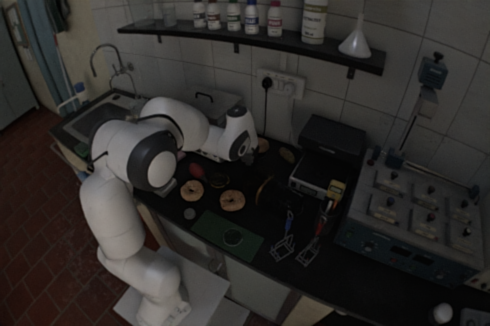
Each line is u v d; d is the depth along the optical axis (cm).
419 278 64.0
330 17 69.4
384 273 67.2
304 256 74.0
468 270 49.7
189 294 82.5
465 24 46.9
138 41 122.0
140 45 123.3
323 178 89.0
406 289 62.2
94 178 40.4
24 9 190.7
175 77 125.3
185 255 119.1
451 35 51.5
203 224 83.1
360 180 73.7
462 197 65.7
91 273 147.2
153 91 143.4
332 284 66.5
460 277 52.1
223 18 89.1
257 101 107.7
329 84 84.9
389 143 85.5
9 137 275.9
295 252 75.1
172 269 54.4
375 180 72.7
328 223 73.5
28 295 126.2
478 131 61.6
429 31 54.9
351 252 73.8
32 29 213.1
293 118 103.4
